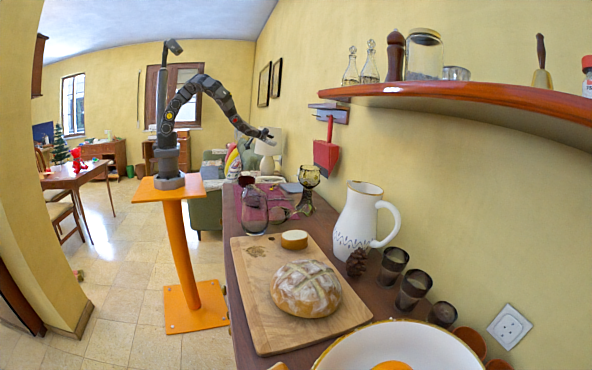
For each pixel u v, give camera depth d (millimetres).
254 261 516
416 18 383
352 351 222
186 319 1078
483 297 260
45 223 612
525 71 161
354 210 520
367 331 232
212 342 970
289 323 343
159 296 1212
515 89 113
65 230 1546
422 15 360
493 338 201
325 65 953
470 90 174
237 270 476
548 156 150
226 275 480
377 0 505
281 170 1796
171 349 851
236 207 842
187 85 730
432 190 438
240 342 307
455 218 367
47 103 2324
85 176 1444
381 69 578
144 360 720
